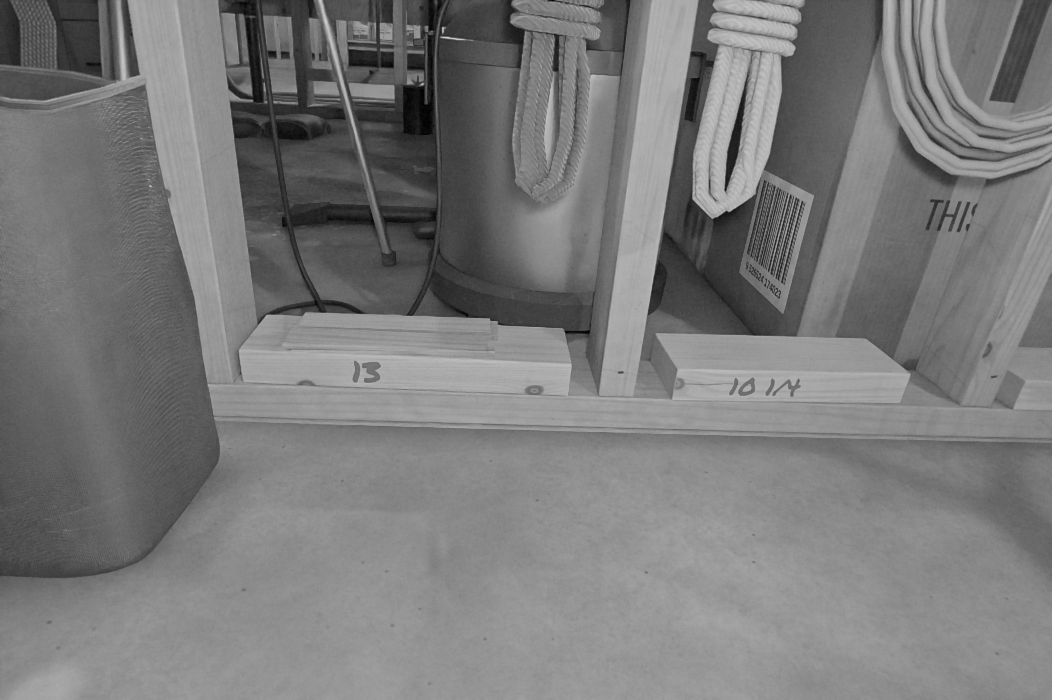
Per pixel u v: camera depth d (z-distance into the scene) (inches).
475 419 26.16
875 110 26.82
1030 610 19.22
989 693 16.54
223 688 15.33
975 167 19.67
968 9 25.20
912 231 29.34
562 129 18.47
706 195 19.42
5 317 14.13
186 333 19.31
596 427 26.72
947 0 25.02
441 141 31.29
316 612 17.55
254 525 20.38
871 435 27.57
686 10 19.77
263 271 40.63
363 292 38.58
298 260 33.11
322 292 38.15
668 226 53.86
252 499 21.47
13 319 14.18
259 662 16.04
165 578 18.20
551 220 28.82
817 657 17.29
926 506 23.55
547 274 30.02
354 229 50.11
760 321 35.66
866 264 29.99
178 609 17.28
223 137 22.98
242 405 25.32
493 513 21.70
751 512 22.63
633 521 21.80
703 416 26.67
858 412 27.00
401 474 23.24
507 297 30.30
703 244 45.33
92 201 14.99
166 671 15.60
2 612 16.71
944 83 18.52
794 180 32.23
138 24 19.15
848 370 26.36
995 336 25.78
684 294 42.00
